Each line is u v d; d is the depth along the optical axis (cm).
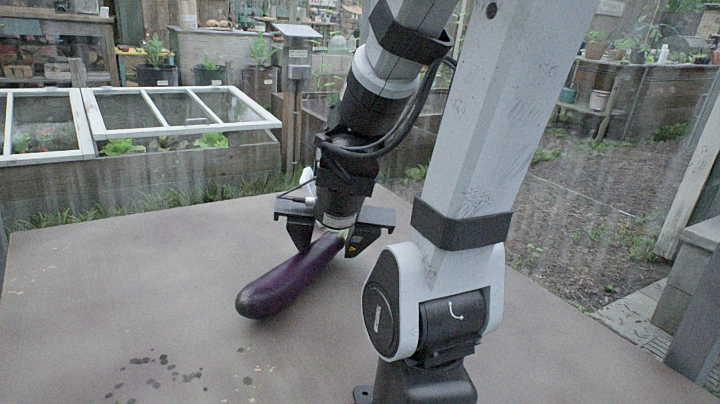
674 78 490.0
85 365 41.8
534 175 351.6
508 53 21.7
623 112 474.0
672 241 229.9
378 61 33.7
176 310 49.8
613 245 251.3
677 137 516.1
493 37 22.1
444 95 421.7
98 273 54.9
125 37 823.4
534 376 45.3
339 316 51.2
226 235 66.0
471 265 30.3
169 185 237.1
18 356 42.2
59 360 42.1
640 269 228.9
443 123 26.4
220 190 252.4
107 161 216.6
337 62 491.7
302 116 299.9
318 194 49.4
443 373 32.9
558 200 307.1
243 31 494.1
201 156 240.3
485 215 27.7
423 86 33.5
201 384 40.8
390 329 30.8
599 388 44.6
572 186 335.5
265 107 462.8
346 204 48.0
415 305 29.8
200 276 56.1
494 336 50.3
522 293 58.7
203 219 70.0
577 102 510.1
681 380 46.7
